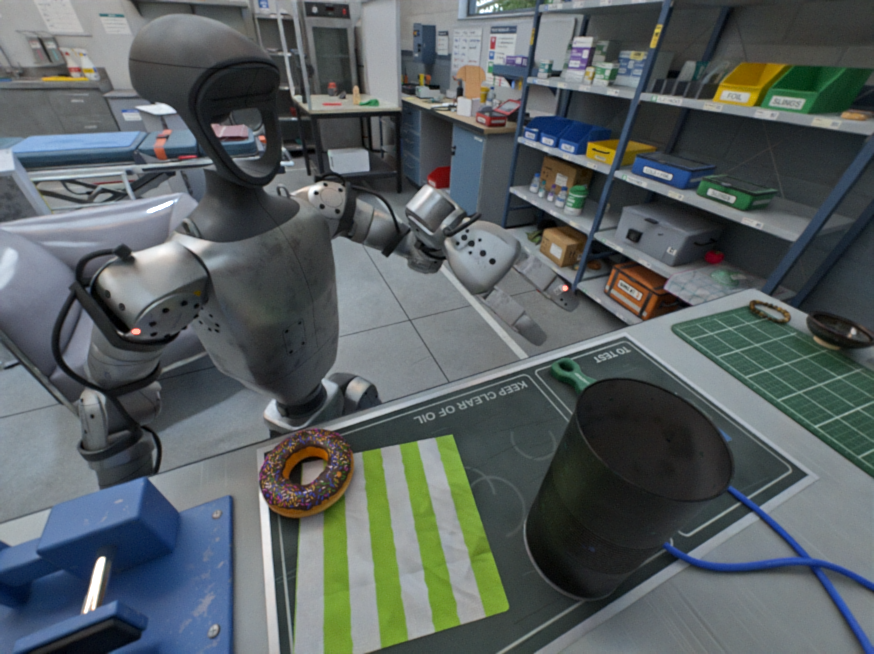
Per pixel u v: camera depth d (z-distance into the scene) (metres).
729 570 0.355
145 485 0.327
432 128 3.539
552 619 0.325
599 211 1.987
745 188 1.403
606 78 1.794
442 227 0.418
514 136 2.596
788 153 1.536
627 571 0.290
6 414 1.541
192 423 1.532
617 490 0.230
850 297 1.466
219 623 0.308
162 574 0.335
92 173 1.988
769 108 1.258
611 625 0.323
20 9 3.624
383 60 3.544
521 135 2.471
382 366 1.833
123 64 4.127
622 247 1.912
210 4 3.905
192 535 0.362
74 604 0.316
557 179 2.510
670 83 1.556
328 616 0.321
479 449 0.459
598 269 2.389
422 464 0.439
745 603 0.338
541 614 0.327
